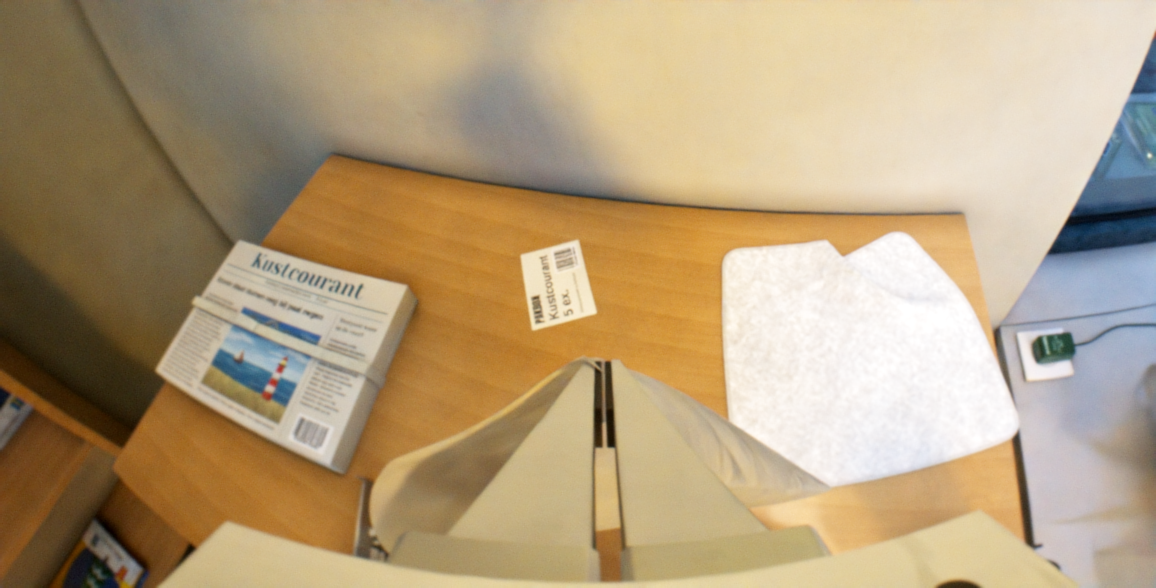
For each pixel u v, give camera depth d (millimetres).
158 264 857
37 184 580
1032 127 495
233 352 389
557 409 103
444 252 566
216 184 923
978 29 449
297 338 420
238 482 289
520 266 552
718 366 445
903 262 520
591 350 464
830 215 590
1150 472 424
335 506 298
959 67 472
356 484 321
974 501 299
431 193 647
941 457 339
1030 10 431
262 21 597
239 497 277
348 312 456
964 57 466
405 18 545
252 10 591
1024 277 628
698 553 50
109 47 762
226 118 753
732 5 475
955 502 303
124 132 825
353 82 619
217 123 772
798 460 358
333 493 308
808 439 374
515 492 66
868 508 314
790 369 434
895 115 511
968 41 457
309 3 562
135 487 242
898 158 540
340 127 677
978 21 445
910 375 411
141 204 844
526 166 636
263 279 477
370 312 460
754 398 413
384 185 658
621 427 96
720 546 52
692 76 522
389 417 387
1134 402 523
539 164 630
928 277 499
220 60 667
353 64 601
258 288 465
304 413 350
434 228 597
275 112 699
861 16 461
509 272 545
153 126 878
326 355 404
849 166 555
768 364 441
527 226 602
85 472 474
